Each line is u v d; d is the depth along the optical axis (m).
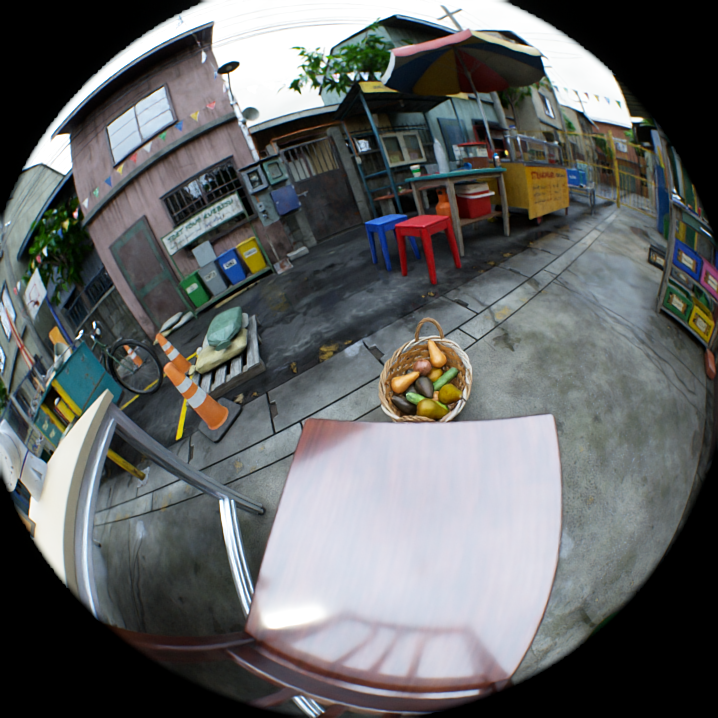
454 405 0.813
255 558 0.541
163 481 0.893
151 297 3.002
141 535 0.588
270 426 1.037
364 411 0.950
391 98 2.385
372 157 3.456
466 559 0.173
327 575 0.201
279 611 0.156
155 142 1.723
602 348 0.677
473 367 0.929
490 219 2.396
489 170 1.419
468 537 0.195
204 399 1.045
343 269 2.376
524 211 2.562
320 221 3.830
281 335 1.691
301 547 0.241
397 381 0.856
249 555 0.551
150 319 3.164
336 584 0.189
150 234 2.531
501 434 0.284
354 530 0.249
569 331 0.840
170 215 2.561
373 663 0.074
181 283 2.789
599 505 0.297
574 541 0.271
